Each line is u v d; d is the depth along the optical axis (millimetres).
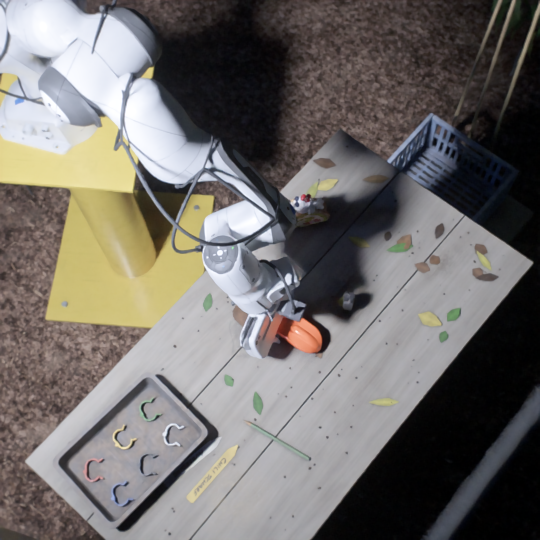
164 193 2800
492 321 2529
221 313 1830
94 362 2610
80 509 1689
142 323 2634
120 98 1399
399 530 2327
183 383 1775
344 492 1683
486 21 3025
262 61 2998
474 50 2978
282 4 3085
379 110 2907
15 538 2103
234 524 1668
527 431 2412
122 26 1412
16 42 1560
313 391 1761
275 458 1711
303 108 2924
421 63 2971
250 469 1705
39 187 2839
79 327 2651
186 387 1771
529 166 2694
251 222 1598
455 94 2911
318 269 1861
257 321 1694
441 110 2877
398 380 1762
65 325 2654
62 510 2446
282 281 1624
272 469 1703
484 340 2514
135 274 2672
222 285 1573
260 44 3026
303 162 2844
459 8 3051
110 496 1693
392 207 1911
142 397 1765
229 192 2810
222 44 3026
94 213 2276
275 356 1790
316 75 2968
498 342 2509
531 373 2467
